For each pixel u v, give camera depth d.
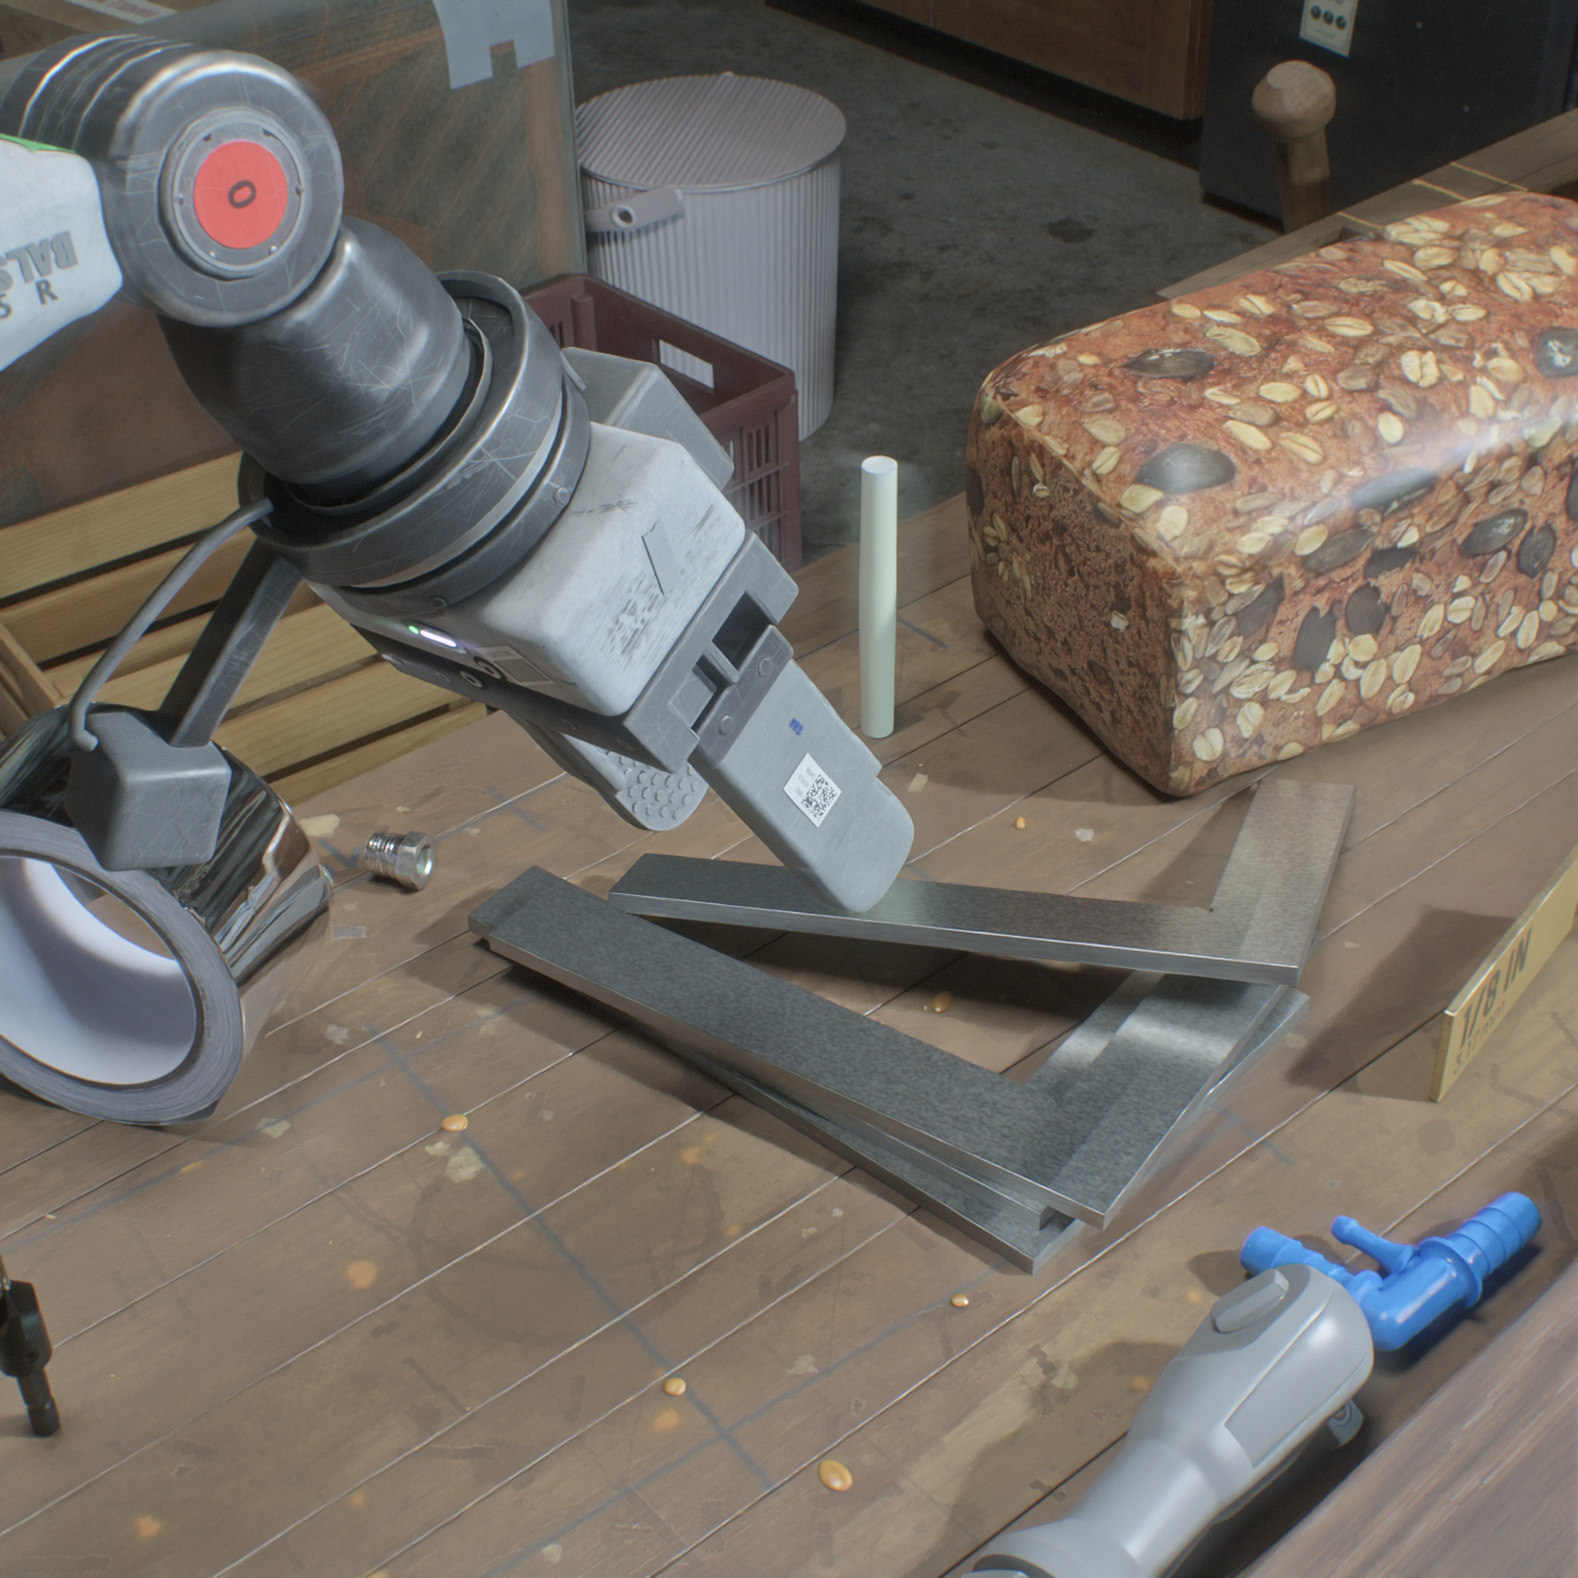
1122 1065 0.648
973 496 0.804
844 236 3.217
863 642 0.780
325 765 2.156
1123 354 0.761
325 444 0.449
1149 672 0.738
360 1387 0.591
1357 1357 0.549
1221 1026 0.659
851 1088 0.644
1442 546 0.753
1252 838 0.726
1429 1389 0.582
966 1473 0.566
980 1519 0.555
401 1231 0.631
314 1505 0.563
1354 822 0.758
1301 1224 0.625
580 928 0.699
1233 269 1.079
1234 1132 0.652
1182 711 0.737
